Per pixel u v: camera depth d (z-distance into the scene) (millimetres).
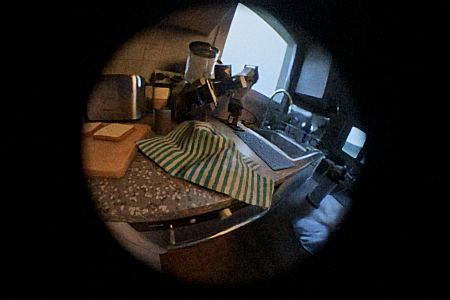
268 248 629
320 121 2023
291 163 331
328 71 555
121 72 308
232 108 529
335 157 2337
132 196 102
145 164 164
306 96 892
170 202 120
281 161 325
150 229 172
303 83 837
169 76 424
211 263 476
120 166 115
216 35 439
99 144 127
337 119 2399
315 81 708
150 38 287
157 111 255
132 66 325
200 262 466
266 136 837
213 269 434
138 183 124
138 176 135
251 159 297
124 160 129
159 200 116
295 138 804
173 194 134
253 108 831
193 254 511
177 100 386
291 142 740
